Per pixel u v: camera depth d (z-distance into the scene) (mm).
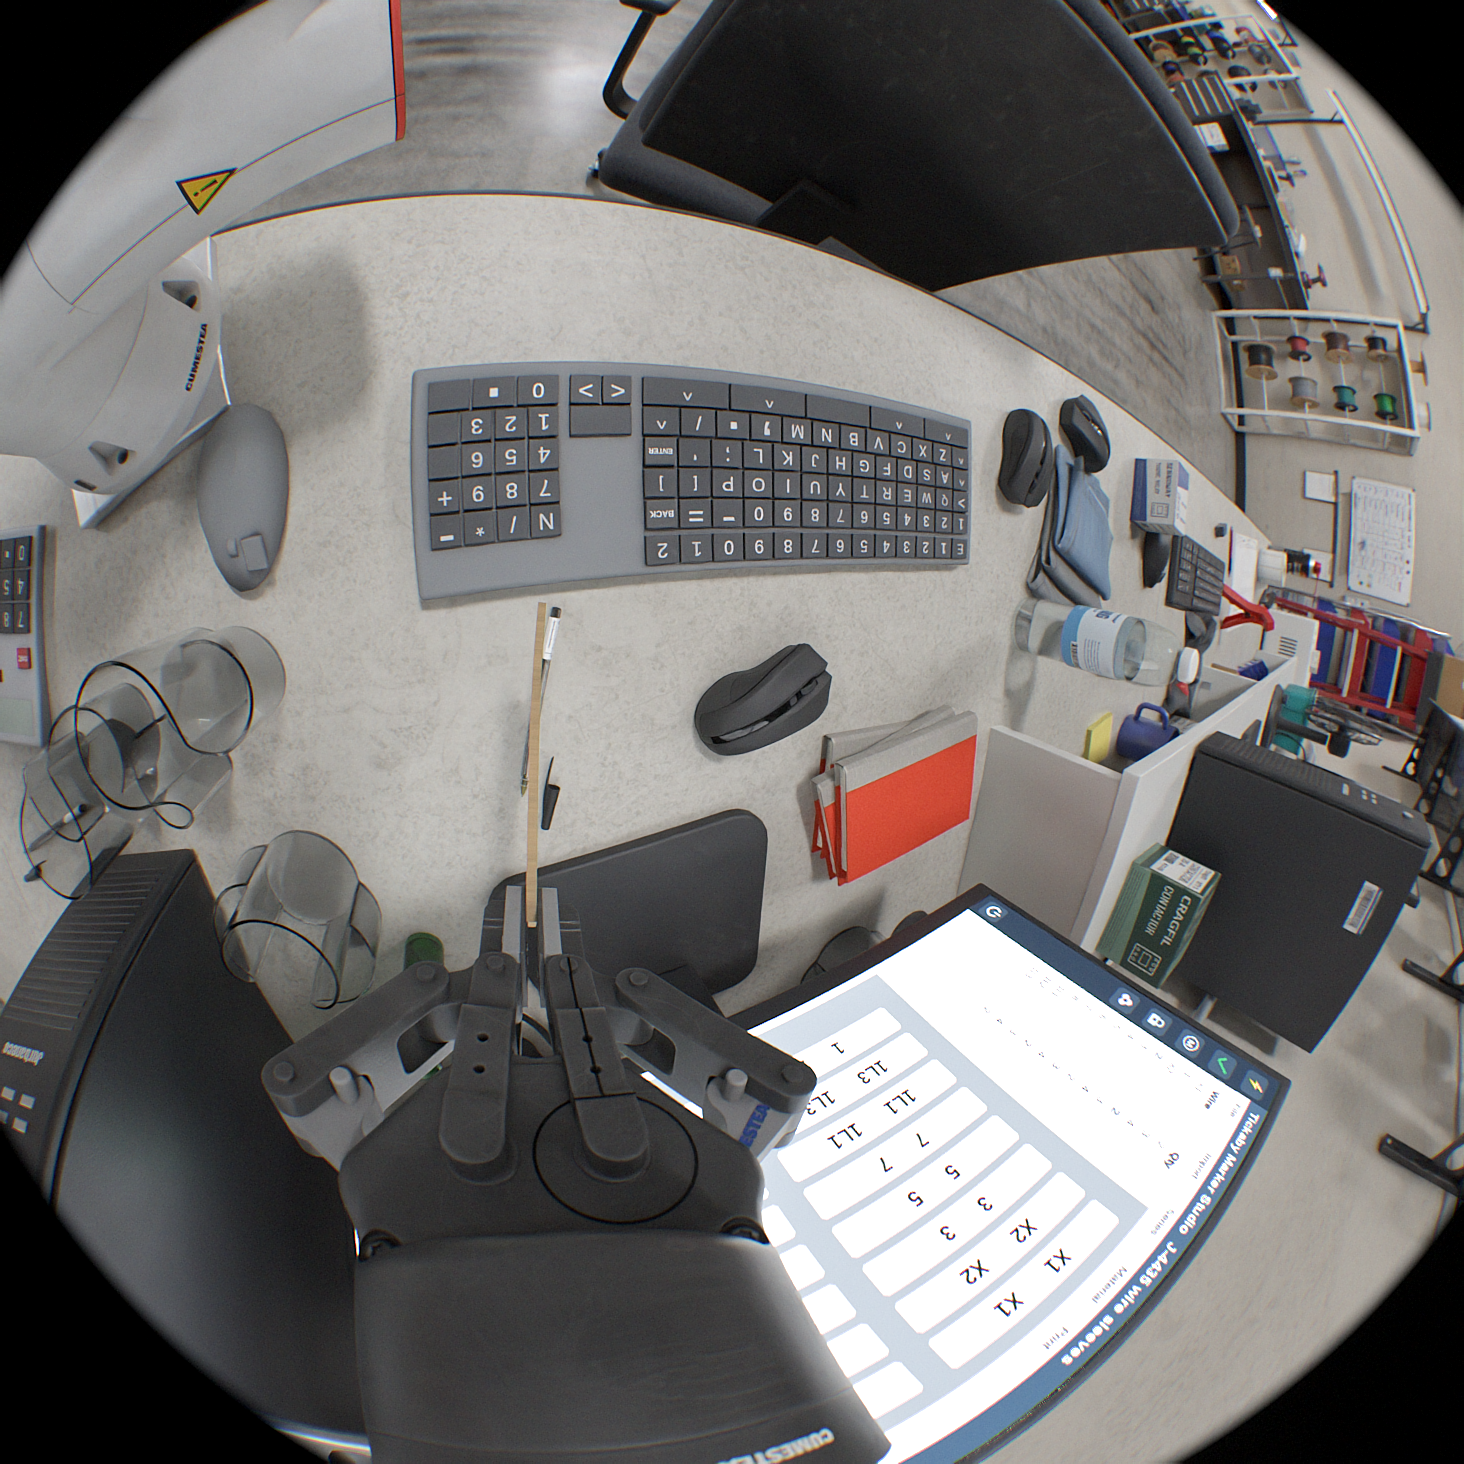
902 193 341
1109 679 694
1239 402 2702
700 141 319
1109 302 1604
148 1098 81
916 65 172
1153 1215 128
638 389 279
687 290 285
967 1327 108
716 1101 99
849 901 522
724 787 408
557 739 335
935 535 420
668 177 439
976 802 585
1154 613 740
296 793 253
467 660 293
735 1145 82
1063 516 497
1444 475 1131
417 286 206
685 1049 111
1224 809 447
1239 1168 125
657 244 264
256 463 173
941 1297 127
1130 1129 184
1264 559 1180
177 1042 127
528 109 575
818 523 361
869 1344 110
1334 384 1824
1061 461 492
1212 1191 122
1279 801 382
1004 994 306
